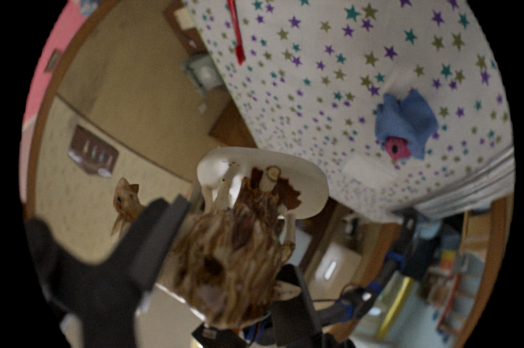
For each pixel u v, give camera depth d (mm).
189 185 1121
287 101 391
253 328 178
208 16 221
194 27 429
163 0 313
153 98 590
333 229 2546
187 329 832
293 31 196
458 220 522
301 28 183
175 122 797
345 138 370
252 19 204
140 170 665
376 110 228
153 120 646
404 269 1122
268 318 202
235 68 371
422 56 80
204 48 548
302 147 580
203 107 933
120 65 328
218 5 188
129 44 313
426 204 250
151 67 493
